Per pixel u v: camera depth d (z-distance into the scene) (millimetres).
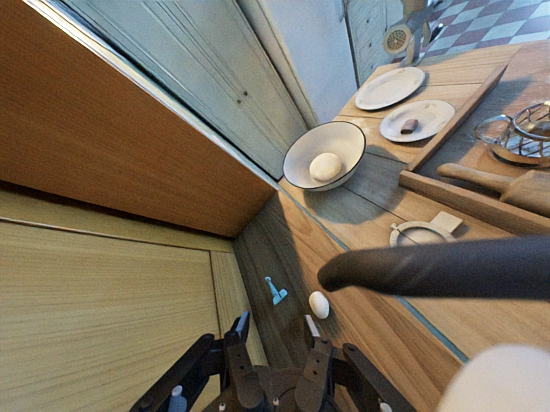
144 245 216
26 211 148
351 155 409
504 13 911
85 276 145
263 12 794
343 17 926
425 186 255
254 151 1353
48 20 109
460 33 1070
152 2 655
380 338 142
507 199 184
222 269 280
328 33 963
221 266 284
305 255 235
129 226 218
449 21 1181
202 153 226
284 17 805
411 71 413
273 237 296
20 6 100
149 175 207
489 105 263
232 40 865
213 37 819
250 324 225
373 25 1088
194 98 932
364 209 346
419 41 402
